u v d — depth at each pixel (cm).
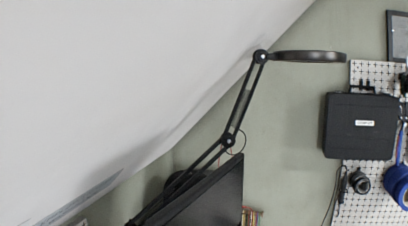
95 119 22.2
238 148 93.3
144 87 25.7
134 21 15.0
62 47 11.6
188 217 28.2
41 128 15.7
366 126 68.3
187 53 27.4
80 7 10.4
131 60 18.9
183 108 52.1
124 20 14.1
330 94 70.8
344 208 81.4
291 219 91.5
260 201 94.4
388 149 66.8
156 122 43.2
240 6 27.4
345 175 76.9
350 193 79.8
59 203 34.0
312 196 87.0
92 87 17.4
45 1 8.5
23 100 12.0
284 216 92.3
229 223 40.0
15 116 12.3
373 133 67.9
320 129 81.8
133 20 14.8
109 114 24.0
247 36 43.0
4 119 11.6
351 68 72.5
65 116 17.3
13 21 7.9
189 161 101.3
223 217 37.5
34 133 15.4
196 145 98.8
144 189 82.4
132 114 29.6
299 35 78.2
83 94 17.1
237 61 56.2
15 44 8.8
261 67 53.0
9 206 19.8
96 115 21.7
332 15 73.0
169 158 100.5
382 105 65.3
